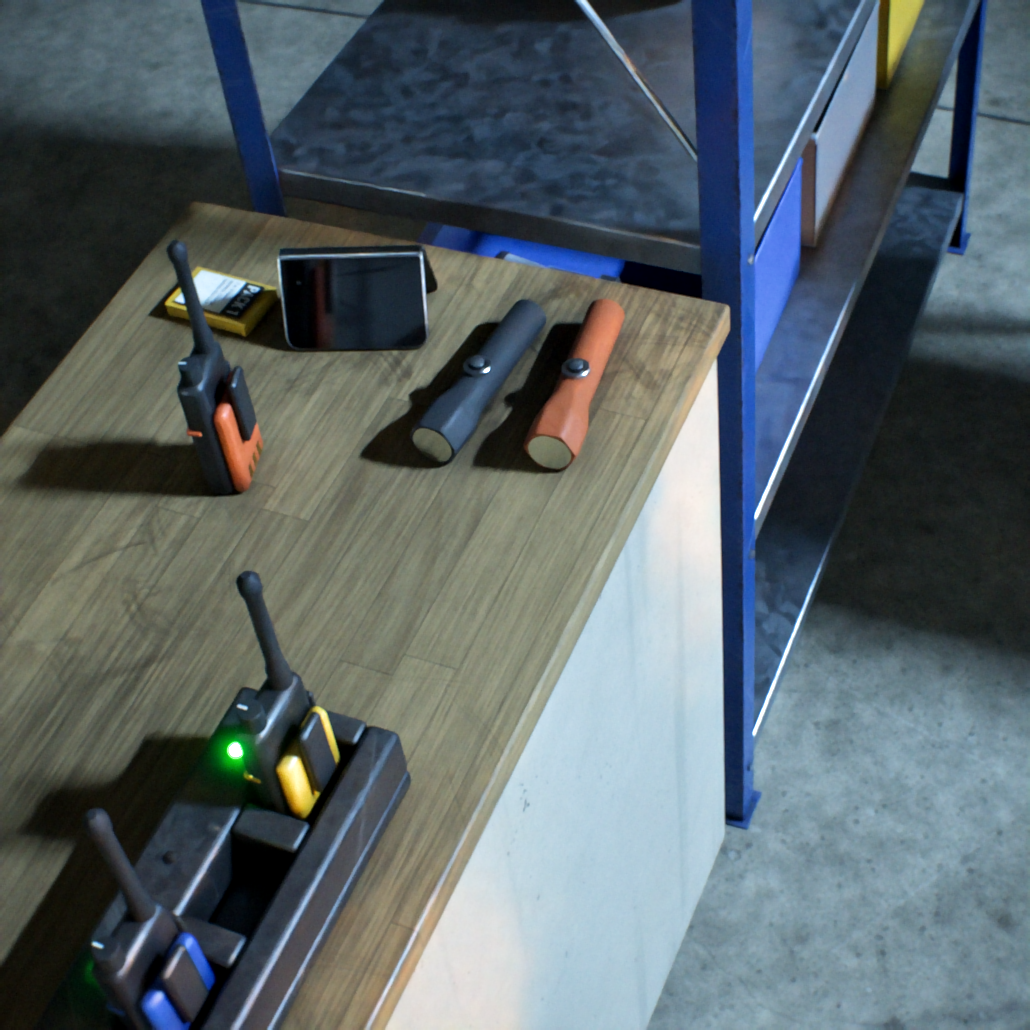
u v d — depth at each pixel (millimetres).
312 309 1466
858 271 2086
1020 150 3043
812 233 2106
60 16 3667
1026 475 2533
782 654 2214
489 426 1404
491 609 1278
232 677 1259
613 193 1588
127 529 1367
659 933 1869
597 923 1594
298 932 1056
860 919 2085
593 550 1307
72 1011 1021
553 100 1695
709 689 1804
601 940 1625
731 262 1522
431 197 1614
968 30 2606
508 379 1438
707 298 1565
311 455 1401
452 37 1788
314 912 1072
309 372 1467
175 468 1407
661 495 1446
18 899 1149
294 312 1469
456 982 1240
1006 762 2211
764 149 1612
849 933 2074
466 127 1678
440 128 1681
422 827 1160
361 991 1082
